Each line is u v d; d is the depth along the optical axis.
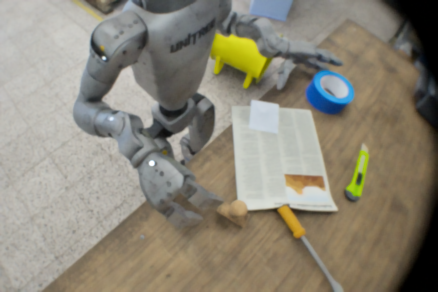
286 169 0.523
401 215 0.468
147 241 0.454
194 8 0.430
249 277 0.423
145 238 0.457
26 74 1.860
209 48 0.539
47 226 1.297
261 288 0.413
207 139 0.972
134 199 1.376
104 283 0.418
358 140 0.562
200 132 0.905
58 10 2.296
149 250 0.446
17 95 1.754
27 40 2.074
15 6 2.384
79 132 1.592
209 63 1.901
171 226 0.468
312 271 0.424
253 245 0.450
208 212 0.481
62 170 1.461
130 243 0.452
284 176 0.515
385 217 0.468
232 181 0.512
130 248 0.448
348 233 0.456
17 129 1.605
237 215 0.411
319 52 0.571
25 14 2.290
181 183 0.363
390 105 0.618
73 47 2.004
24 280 1.155
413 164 0.528
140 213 0.480
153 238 0.457
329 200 0.485
